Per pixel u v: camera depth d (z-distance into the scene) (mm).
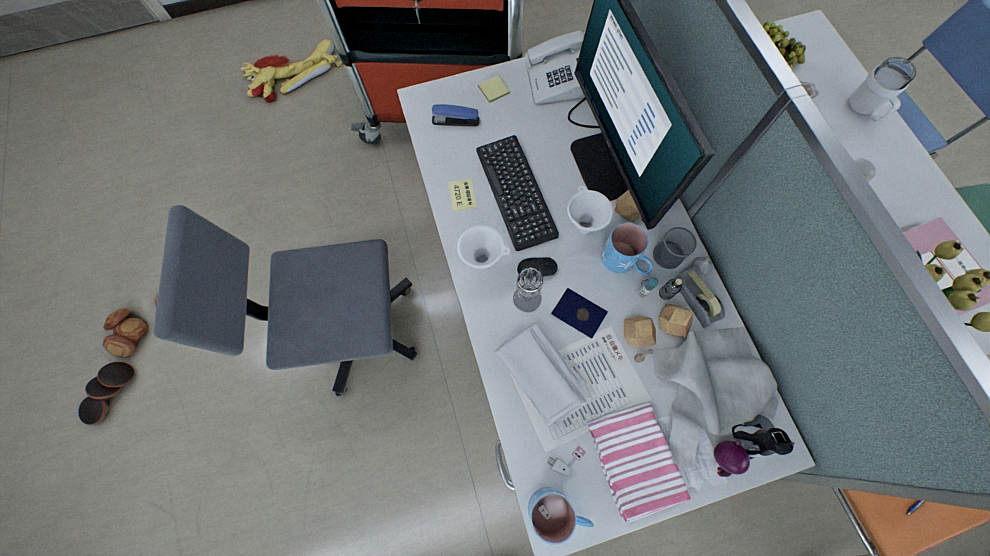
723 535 1655
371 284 1535
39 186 2194
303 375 1871
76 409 1838
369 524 1683
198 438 1794
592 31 1159
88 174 2213
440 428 1794
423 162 1367
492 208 1311
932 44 1664
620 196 1269
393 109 2012
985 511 1289
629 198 1237
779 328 1068
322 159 2224
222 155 2240
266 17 2545
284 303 1516
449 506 1700
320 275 1548
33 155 2255
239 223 2112
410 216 2112
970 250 1269
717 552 1637
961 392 698
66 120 2324
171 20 2548
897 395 810
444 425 1797
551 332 1186
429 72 1796
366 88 1897
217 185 2182
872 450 902
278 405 1832
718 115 1059
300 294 1526
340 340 1471
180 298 1136
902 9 2501
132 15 2472
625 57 1044
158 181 2194
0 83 2412
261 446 1780
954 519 1284
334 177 2188
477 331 1190
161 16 2520
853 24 2469
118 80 2408
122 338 1847
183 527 1688
